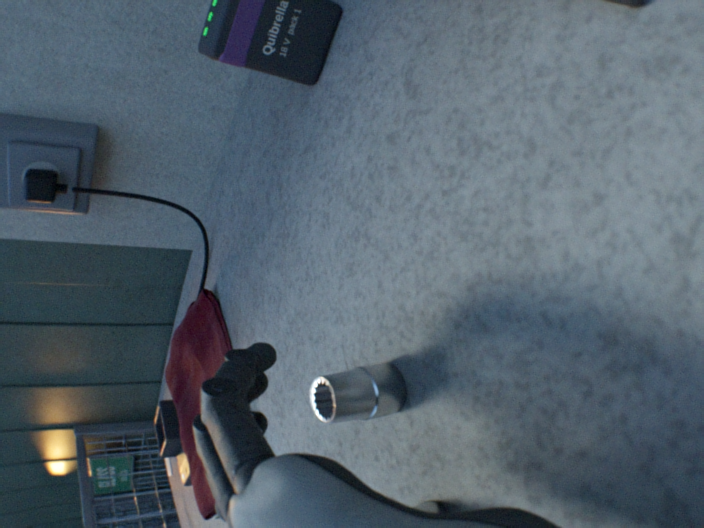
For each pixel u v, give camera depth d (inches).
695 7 4.25
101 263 22.12
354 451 10.11
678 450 4.30
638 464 4.72
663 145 4.75
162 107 17.56
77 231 19.69
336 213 11.31
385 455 9.14
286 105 14.39
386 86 9.81
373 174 10.07
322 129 12.19
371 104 10.27
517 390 6.56
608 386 5.28
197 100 18.13
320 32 11.60
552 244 6.22
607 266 5.45
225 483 5.01
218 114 19.12
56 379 26.94
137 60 15.49
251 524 3.97
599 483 5.15
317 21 11.36
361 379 8.32
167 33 15.30
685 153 4.50
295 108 13.77
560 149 6.13
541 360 6.25
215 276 19.87
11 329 21.79
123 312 25.68
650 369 4.80
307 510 3.77
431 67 8.56
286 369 13.28
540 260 6.39
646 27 4.80
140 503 46.84
